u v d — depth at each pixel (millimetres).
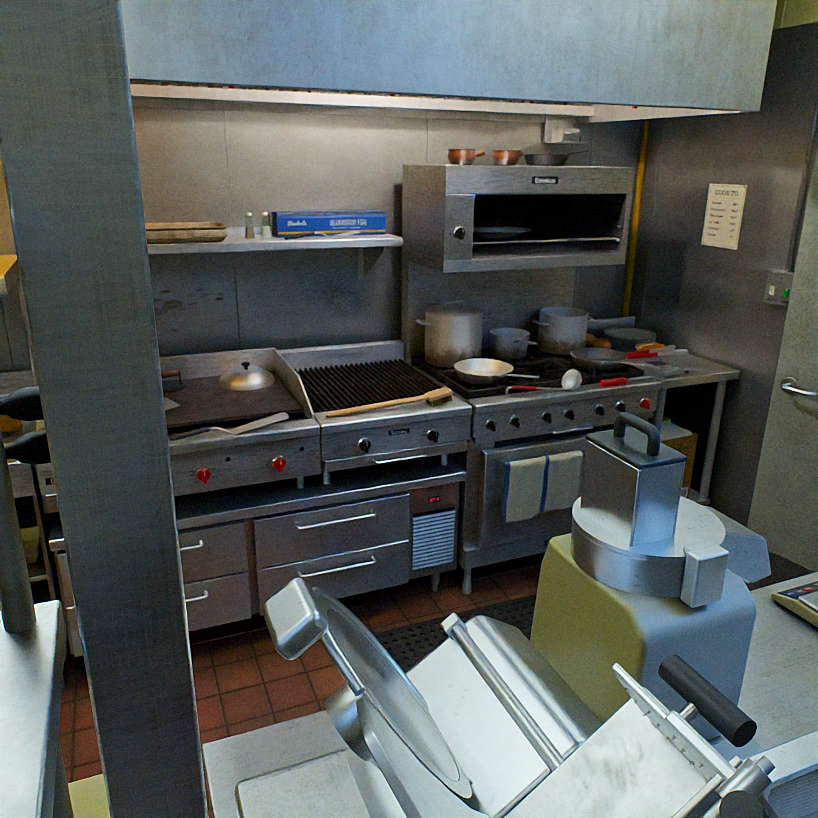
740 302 3260
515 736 912
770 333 3128
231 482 2480
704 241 3412
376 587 2894
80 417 500
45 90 434
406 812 598
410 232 3167
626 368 3198
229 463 2456
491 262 2969
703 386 3529
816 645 1429
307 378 3057
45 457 590
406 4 1982
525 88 2192
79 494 516
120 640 563
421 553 2991
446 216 2829
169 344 3108
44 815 434
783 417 2830
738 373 3278
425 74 2061
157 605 566
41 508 2327
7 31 418
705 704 685
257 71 1888
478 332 3171
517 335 3442
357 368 3195
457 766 898
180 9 1777
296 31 1895
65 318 476
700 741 619
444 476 2845
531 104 3267
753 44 2465
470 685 1007
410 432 2698
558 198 3487
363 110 3106
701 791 592
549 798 774
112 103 449
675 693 1095
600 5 2204
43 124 438
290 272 3217
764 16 2447
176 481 2402
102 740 584
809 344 2696
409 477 2824
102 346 491
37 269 461
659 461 1047
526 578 3269
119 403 507
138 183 469
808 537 2831
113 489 524
